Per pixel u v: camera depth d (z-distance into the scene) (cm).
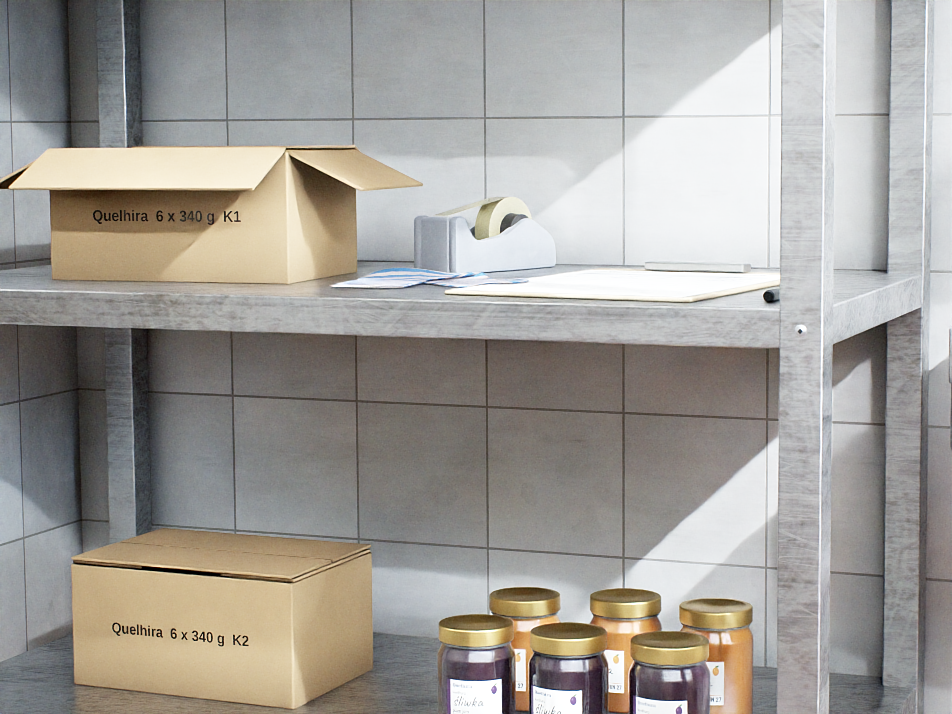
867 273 208.0
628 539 224.3
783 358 169.9
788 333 169.5
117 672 212.5
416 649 228.0
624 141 220.0
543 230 218.1
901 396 208.6
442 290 190.6
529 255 216.7
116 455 242.0
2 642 234.9
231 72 235.8
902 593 210.5
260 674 205.9
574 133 221.9
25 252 236.5
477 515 230.3
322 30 231.2
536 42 222.4
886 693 209.1
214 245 201.4
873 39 209.6
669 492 222.1
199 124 237.9
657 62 217.9
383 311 182.5
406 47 227.8
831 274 170.5
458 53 225.7
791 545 171.2
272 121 234.5
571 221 223.0
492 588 230.5
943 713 213.9
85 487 248.2
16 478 236.3
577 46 220.8
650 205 219.7
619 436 223.5
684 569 222.3
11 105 233.1
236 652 206.7
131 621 211.2
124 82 236.8
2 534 234.2
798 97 167.3
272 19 233.3
